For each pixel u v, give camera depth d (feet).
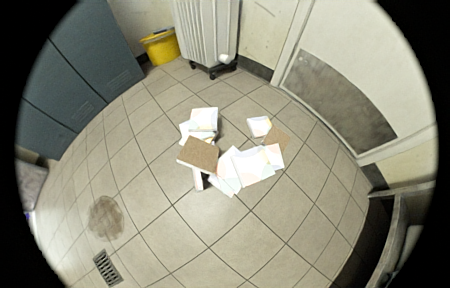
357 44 0.478
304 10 0.598
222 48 1.555
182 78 2.026
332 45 0.731
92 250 0.648
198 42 1.388
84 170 1.157
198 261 0.856
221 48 1.544
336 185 1.195
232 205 1.131
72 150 1.294
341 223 0.961
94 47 0.769
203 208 1.109
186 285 0.704
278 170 1.294
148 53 1.980
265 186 1.217
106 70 1.269
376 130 0.832
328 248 0.839
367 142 1.041
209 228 1.023
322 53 0.912
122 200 1.062
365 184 1.165
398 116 0.455
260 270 0.812
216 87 1.878
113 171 1.207
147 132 1.475
